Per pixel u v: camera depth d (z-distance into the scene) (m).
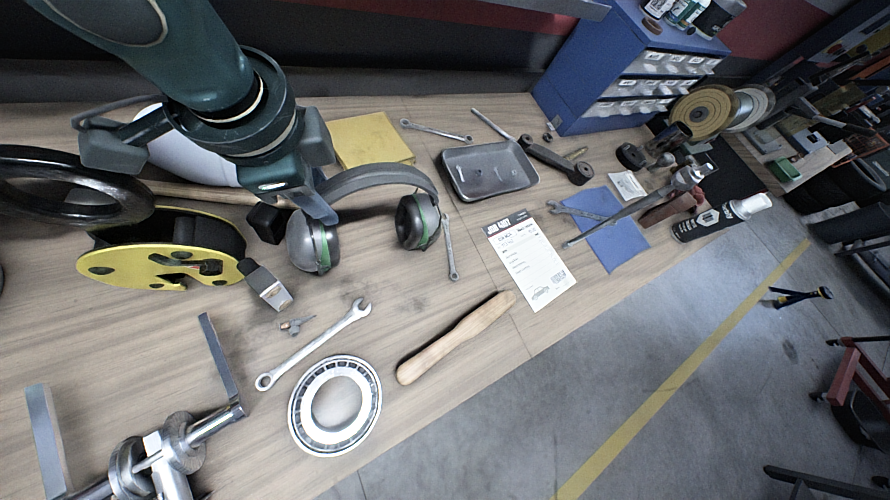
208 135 0.155
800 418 1.956
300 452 0.344
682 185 0.408
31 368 0.301
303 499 0.328
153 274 0.311
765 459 1.702
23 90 0.393
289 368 0.372
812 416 2.006
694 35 0.733
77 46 0.396
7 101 0.396
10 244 0.337
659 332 1.858
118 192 0.210
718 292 2.263
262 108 0.192
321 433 0.339
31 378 0.298
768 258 2.776
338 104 0.602
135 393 0.319
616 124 0.928
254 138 0.155
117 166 0.165
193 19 0.107
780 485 1.657
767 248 2.858
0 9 0.341
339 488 1.008
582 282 0.618
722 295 2.264
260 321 0.388
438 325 0.469
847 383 2.065
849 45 1.547
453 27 0.608
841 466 1.890
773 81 1.466
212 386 0.343
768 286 2.546
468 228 0.576
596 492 1.295
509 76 0.779
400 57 0.620
